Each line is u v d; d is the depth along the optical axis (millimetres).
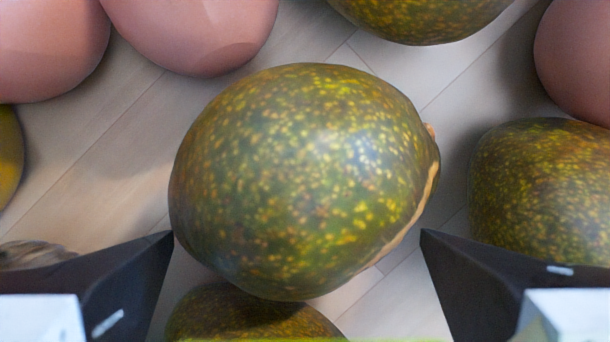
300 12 172
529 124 148
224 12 122
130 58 175
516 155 138
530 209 124
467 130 177
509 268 93
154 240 121
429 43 132
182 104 176
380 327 187
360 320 187
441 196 180
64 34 128
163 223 182
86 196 181
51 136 179
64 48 130
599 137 131
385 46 173
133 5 120
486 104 175
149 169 180
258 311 138
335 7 136
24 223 183
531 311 75
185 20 120
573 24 134
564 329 67
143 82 176
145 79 175
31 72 126
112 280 90
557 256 115
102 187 181
